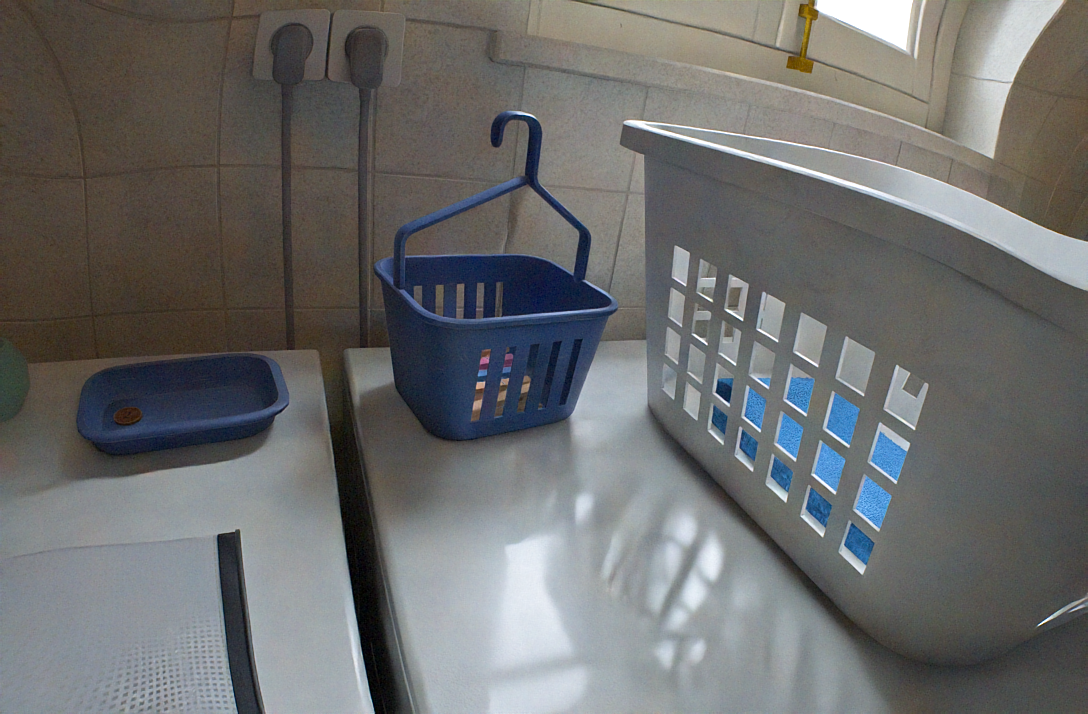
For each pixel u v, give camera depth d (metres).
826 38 0.897
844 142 0.828
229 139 0.555
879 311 0.295
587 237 0.509
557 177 0.698
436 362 0.428
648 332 0.530
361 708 0.266
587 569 0.368
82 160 0.496
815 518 0.440
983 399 0.247
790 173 0.310
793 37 0.865
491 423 0.473
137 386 0.454
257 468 0.408
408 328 0.449
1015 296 0.204
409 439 0.464
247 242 0.607
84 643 0.251
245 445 0.428
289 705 0.259
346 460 0.607
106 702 0.229
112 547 0.312
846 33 0.904
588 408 0.549
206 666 0.263
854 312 0.310
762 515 0.420
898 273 0.279
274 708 0.255
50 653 0.246
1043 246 0.457
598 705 0.287
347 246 0.647
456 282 0.545
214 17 0.489
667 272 0.473
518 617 0.328
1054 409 0.215
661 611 0.346
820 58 0.911
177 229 0.573
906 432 0.293
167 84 0.501
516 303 0.585
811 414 0.355
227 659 0.267
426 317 0.405
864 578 0.337
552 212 0.716
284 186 0.536
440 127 0.626
